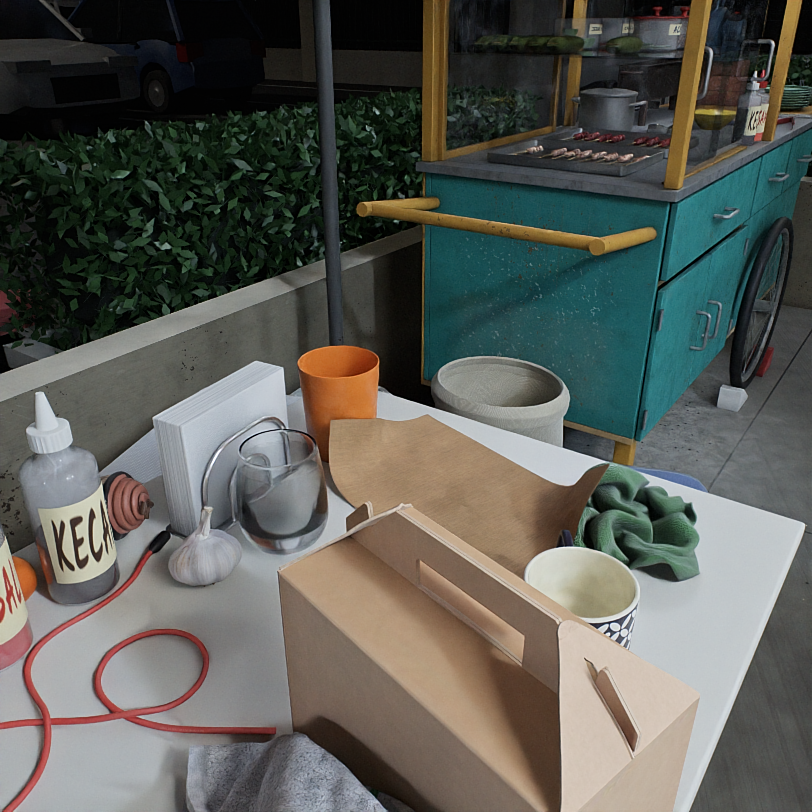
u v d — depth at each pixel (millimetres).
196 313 1860
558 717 338
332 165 1753
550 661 373
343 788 400
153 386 1724
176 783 505
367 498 800
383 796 428
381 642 412
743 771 1356
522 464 862
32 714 556
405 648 408
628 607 555
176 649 612
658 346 1802
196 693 572
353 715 443
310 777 414
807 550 1914
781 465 2275
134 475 1327
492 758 348
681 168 1595
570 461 868
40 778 509
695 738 535
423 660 400
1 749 529
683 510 741
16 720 546
